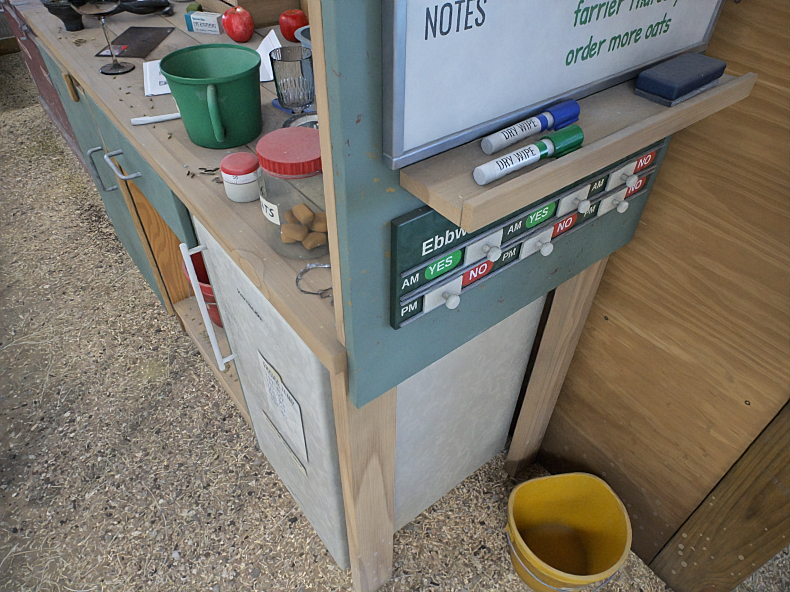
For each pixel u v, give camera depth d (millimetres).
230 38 1425
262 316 865
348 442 797
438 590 1286
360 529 1008
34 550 1339
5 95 3286
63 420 1615
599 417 1240
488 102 509
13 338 1849
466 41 450
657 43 635
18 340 1843
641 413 1130
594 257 907
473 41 454
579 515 1351
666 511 1192
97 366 1767
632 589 1290
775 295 811
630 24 580
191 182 906
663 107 607
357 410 757
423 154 486
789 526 957
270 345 903
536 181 478
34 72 2651
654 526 1245
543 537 1371
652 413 1105
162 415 1633
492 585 1296
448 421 1158
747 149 758
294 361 823
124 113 1092
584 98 622
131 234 1713
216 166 945
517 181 469
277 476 1495
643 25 597
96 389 1700
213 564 1323
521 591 1287
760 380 887
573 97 582
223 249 900
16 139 2883
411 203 540
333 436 891
